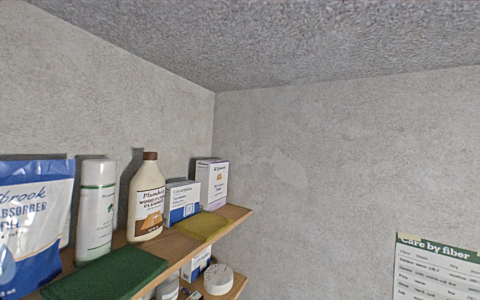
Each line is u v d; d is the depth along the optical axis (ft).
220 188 2.586
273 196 2.487
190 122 2.576
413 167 1.778
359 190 1.991
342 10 1.065
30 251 1.036
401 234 1.812
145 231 1.594
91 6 1.194
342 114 2.088
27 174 1.063
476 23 1.111
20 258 1.000
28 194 1.044
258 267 2.578
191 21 1.249
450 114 1.667
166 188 1.926
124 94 1.760
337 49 1.467
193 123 2.632
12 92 1.182
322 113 2.195
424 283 1.732
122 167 1.791
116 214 1.774
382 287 1.885
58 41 1.348
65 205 1.200
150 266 1.252
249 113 2.700
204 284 2.394
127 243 1.575
